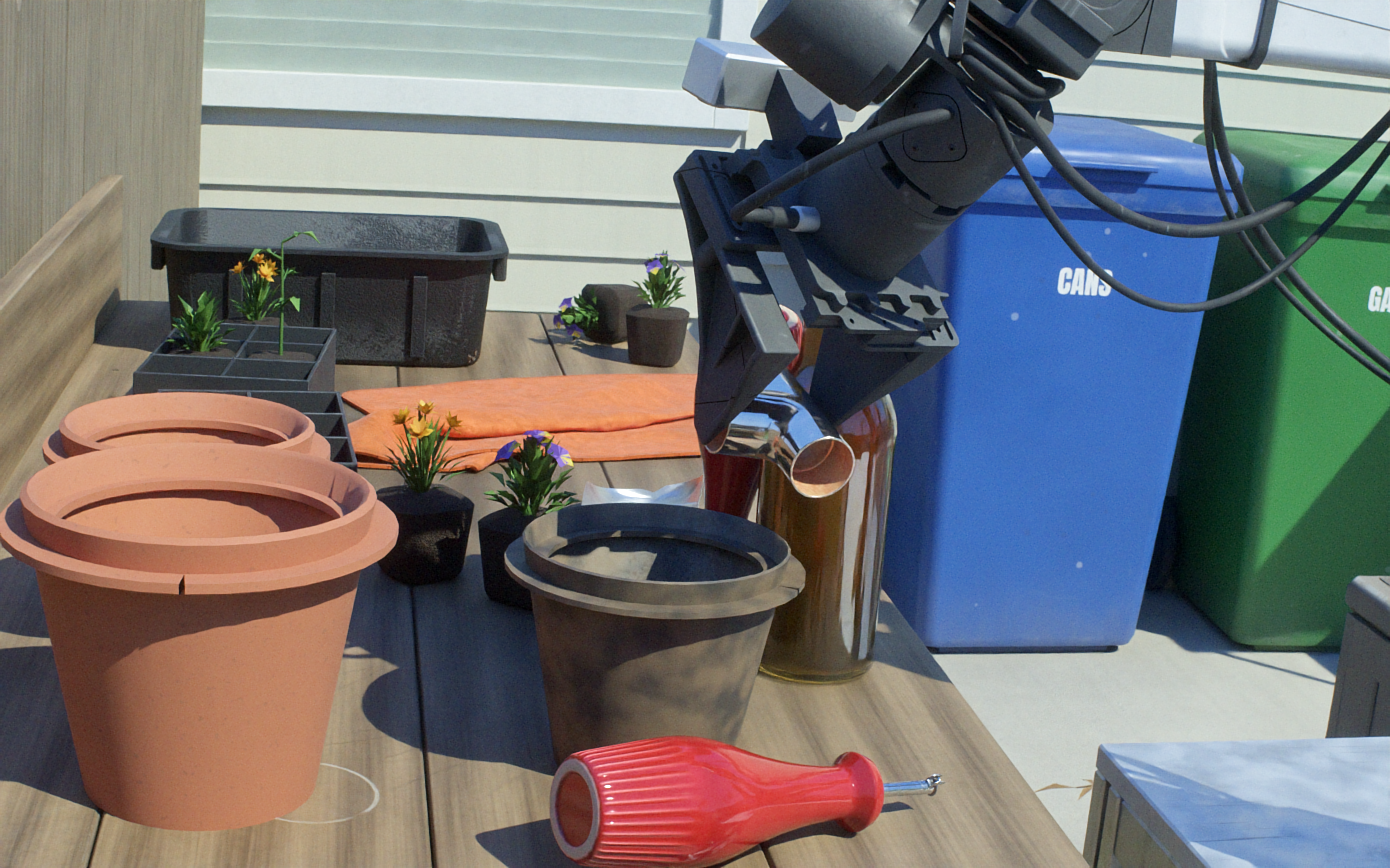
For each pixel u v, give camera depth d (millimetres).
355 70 3812
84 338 1631
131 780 813
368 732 938
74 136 2073
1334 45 824
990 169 824
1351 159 889
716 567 957
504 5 3822
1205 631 3950
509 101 3851
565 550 943
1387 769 1153
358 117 3840
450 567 1154
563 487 1369
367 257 1649
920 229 851
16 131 1716
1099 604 3727
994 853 861
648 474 1417
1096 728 3410
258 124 3811
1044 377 3548
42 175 1872
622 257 3985
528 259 3965
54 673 973
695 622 860
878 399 942
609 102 3884
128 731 802
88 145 2186
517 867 816
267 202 3848
